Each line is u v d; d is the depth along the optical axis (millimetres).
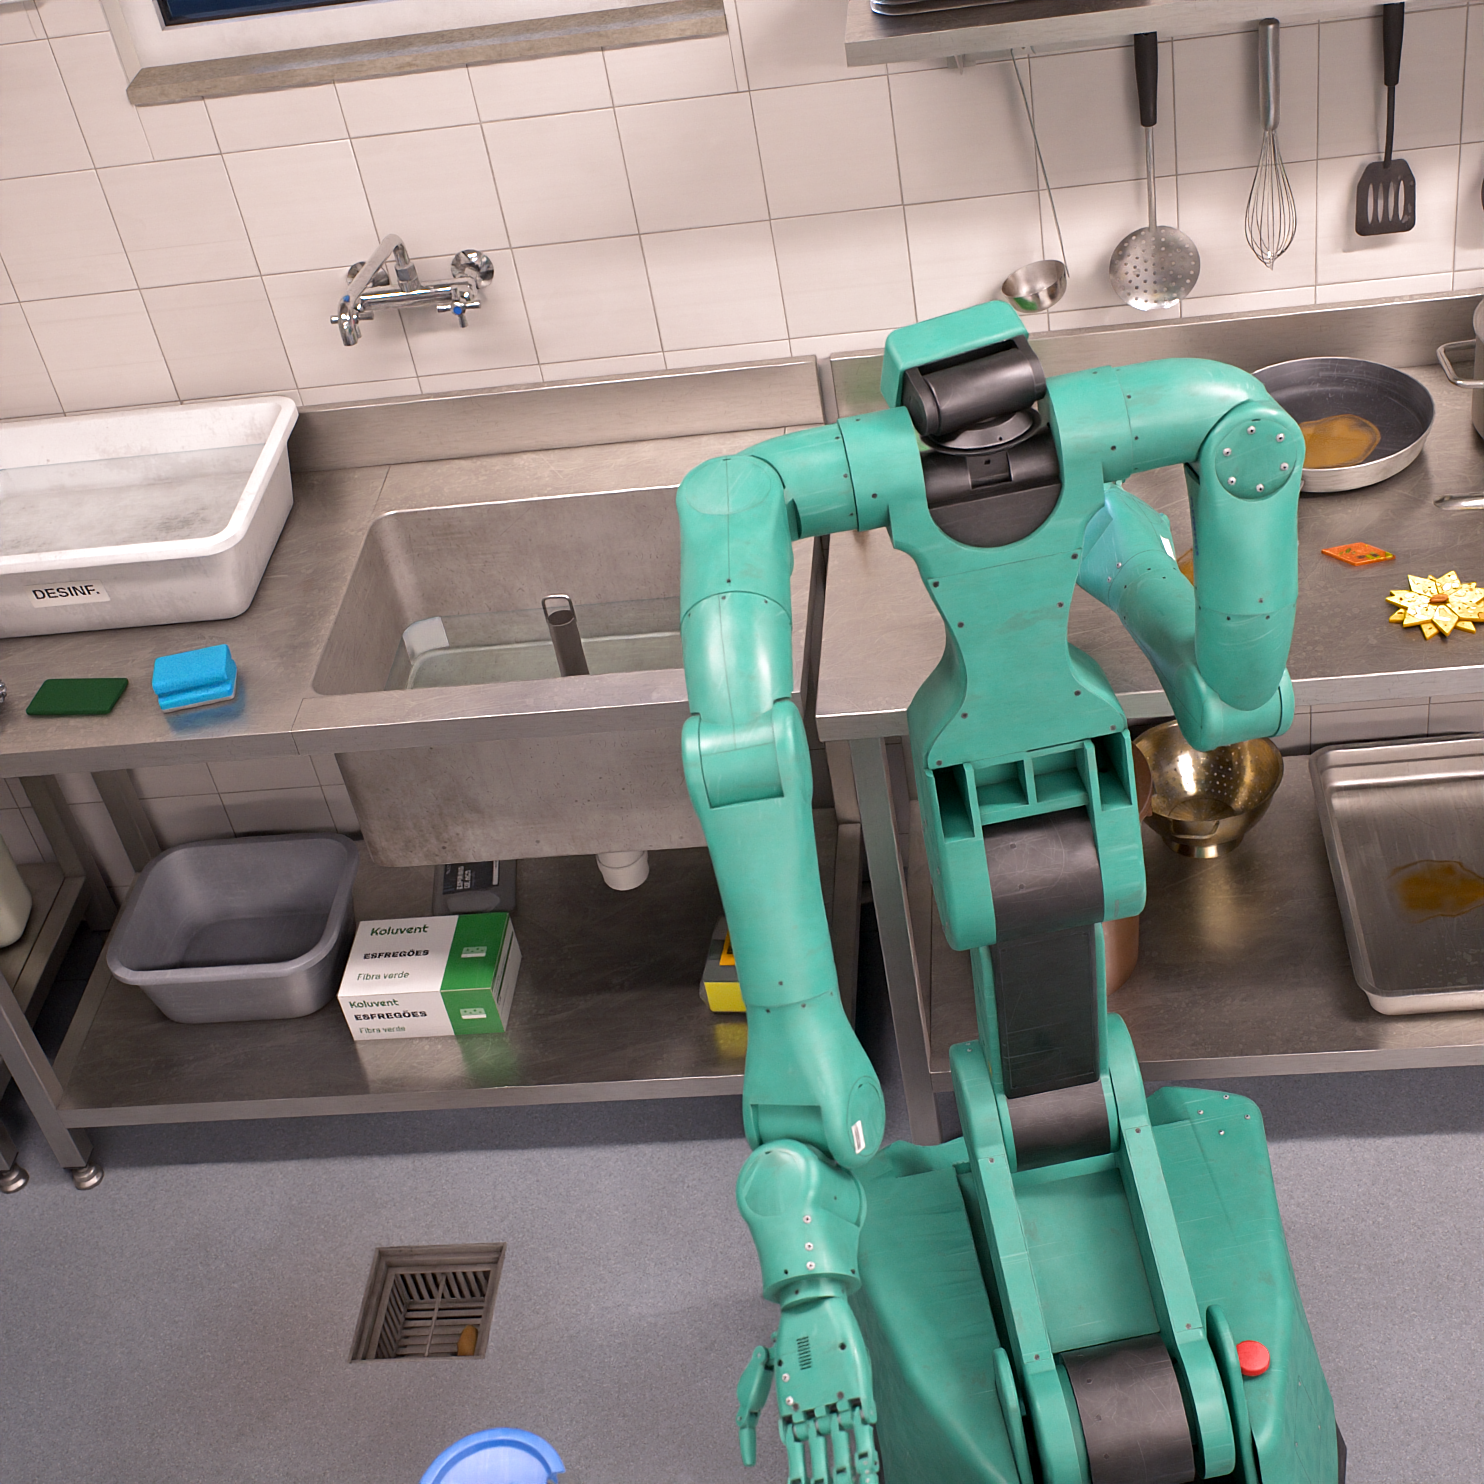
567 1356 2976
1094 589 2266
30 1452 2987
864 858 3519
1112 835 2083
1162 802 3293
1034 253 2910
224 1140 3387
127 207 2956
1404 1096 3106
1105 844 2086
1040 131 2801
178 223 2967
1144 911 3161
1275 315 2919
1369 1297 2858
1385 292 2912
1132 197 2850
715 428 3089
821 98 2792
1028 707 2024
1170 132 2790
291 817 3660
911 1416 2445
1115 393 1890
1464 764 3269
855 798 3438
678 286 2977
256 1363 3046
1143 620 2169
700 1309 3004
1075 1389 2279
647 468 3048
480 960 3212
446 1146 3308
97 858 3752
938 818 2058
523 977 3308
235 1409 2991
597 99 2813
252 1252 3203
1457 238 2856
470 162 2881
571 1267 3093
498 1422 2910
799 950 1730
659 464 3052
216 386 3128
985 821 2086
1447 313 2900
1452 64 2709
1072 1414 2275
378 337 3059
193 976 3213
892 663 2613
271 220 2954
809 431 1914
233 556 2844
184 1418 2992
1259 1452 2298
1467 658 2459
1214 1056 2928
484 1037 3221
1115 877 2104
